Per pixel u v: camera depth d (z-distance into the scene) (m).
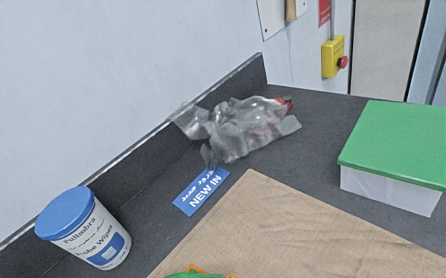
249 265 0.326
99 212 0.349
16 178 0.421
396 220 0.313
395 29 1.066
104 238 0.354
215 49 0.646
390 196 0.320
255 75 0.663
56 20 0.397
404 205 0.315
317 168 0.417
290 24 0.844
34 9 0.374
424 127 0.326
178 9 0.539
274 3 0.749
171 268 0.357
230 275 0.301
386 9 1.044
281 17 0.792
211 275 0.311
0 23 0.353
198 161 0.533
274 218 0.368
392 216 0.318
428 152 0.296
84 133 0.478
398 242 0.292
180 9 0.543
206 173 0.491
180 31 0.559
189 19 0.566
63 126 0.449
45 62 0.403
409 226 0.303
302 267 0.304
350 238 0.312
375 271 0.277
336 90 1.301
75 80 0.441
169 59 0.560
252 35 0.728
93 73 0.458
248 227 0.370
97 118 0.487
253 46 0.745
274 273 0.308
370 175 0.317
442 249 0.274
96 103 0.477
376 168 0.301
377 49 1.165
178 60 0.577
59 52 0.412
